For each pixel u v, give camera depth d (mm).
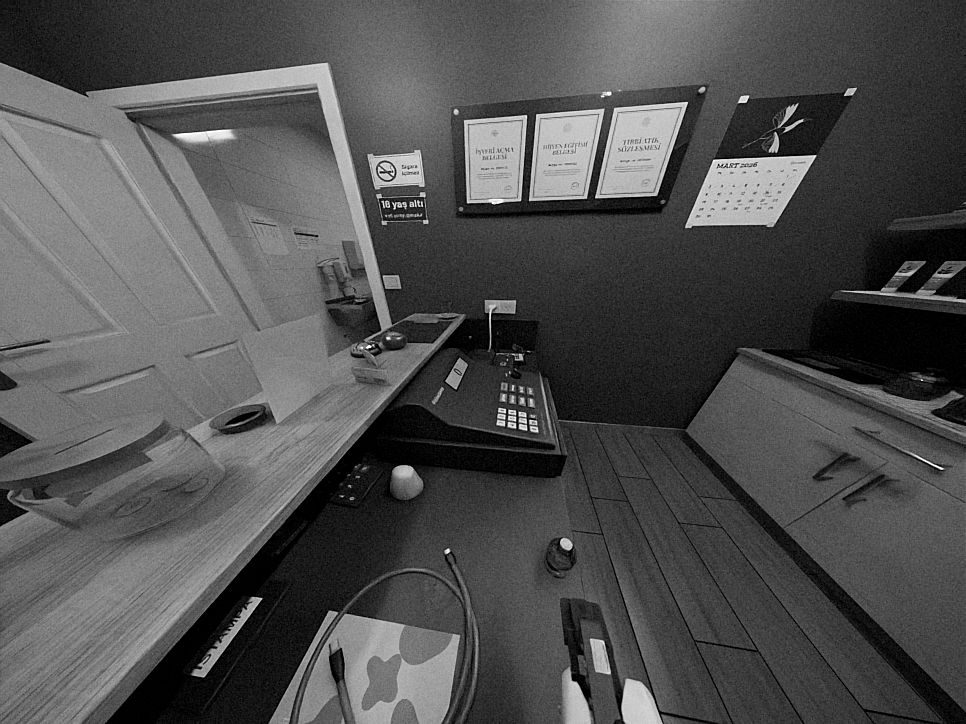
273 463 320
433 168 916
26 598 192
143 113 949
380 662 281
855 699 604
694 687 622
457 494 483
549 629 305
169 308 1084
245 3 745
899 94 685
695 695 611
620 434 1529
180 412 1138
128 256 959
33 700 147
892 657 667
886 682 627
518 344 1250
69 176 822
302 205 1929
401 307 1260
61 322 821
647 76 725
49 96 779
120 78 885
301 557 382
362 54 774
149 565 212
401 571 359
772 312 1046
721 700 604
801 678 634
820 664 656
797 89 703
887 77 671
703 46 682
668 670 648
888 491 668
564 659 282
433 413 467
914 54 645
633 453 1378
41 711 143
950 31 620
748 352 1072
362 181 968
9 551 224
